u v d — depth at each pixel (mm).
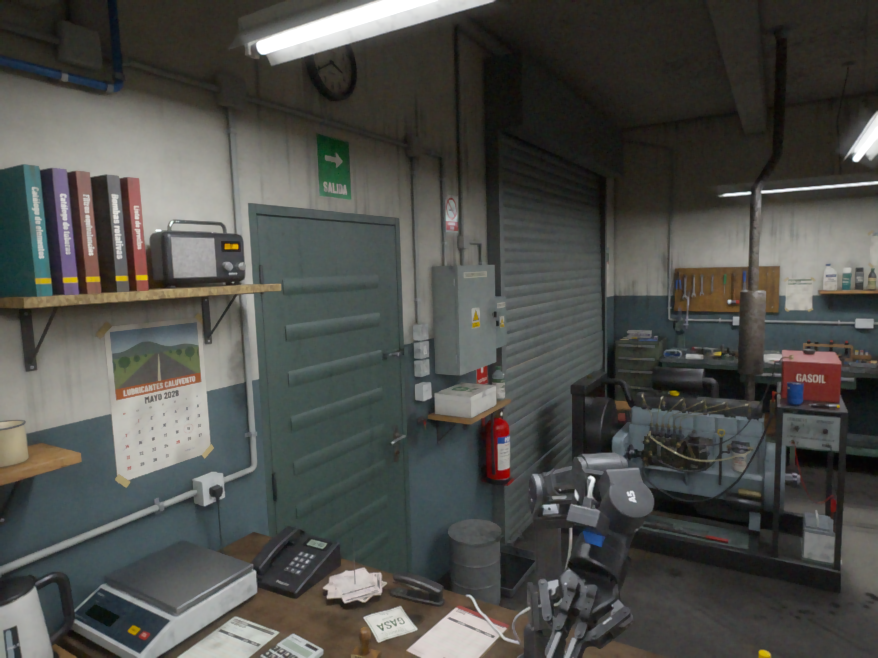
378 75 2512
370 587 1522
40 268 1195
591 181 5298
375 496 2590
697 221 5736
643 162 5936
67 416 1448
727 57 3341
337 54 2260
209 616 1404
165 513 1691
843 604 2991
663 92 4755
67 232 1239
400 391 2737
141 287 1386
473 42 3264
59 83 1409
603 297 5653
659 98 4928
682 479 3726
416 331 2800
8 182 1201
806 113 5182
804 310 5354
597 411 3958
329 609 1471
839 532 3070
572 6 3109
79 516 1481
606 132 4866
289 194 2079
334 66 2247
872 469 4850
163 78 1644
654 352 5650
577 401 3888
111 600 1424
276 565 1628
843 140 5066
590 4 3091
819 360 3279
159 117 1637
